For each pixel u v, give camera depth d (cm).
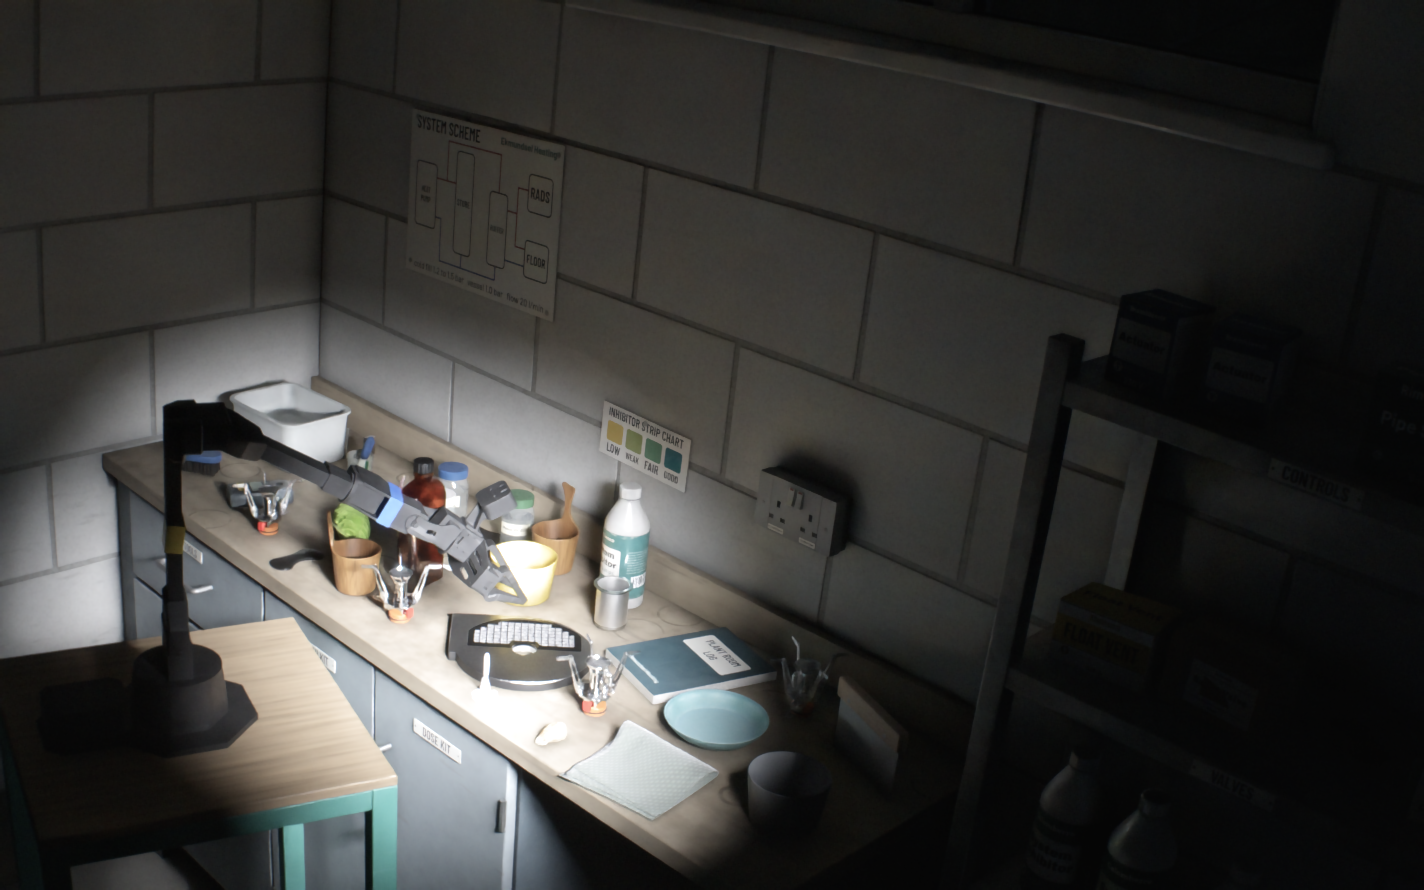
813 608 231.2
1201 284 177.2
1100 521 193.7
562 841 222.8
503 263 264.6
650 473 249.6
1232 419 151.9
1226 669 160.4
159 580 275.7
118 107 260.8
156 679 199.1
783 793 198.6
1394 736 163.5
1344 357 166.8
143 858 309.9
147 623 283.7
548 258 256.2
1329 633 174.4
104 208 265.5
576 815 223.2
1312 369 169.6
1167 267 179.9
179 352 287.4
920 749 214.4
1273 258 170.2
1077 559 197.2
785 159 217.3
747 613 237.9
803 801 187.9
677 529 248.3
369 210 290.0
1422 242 157.5
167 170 272.5
